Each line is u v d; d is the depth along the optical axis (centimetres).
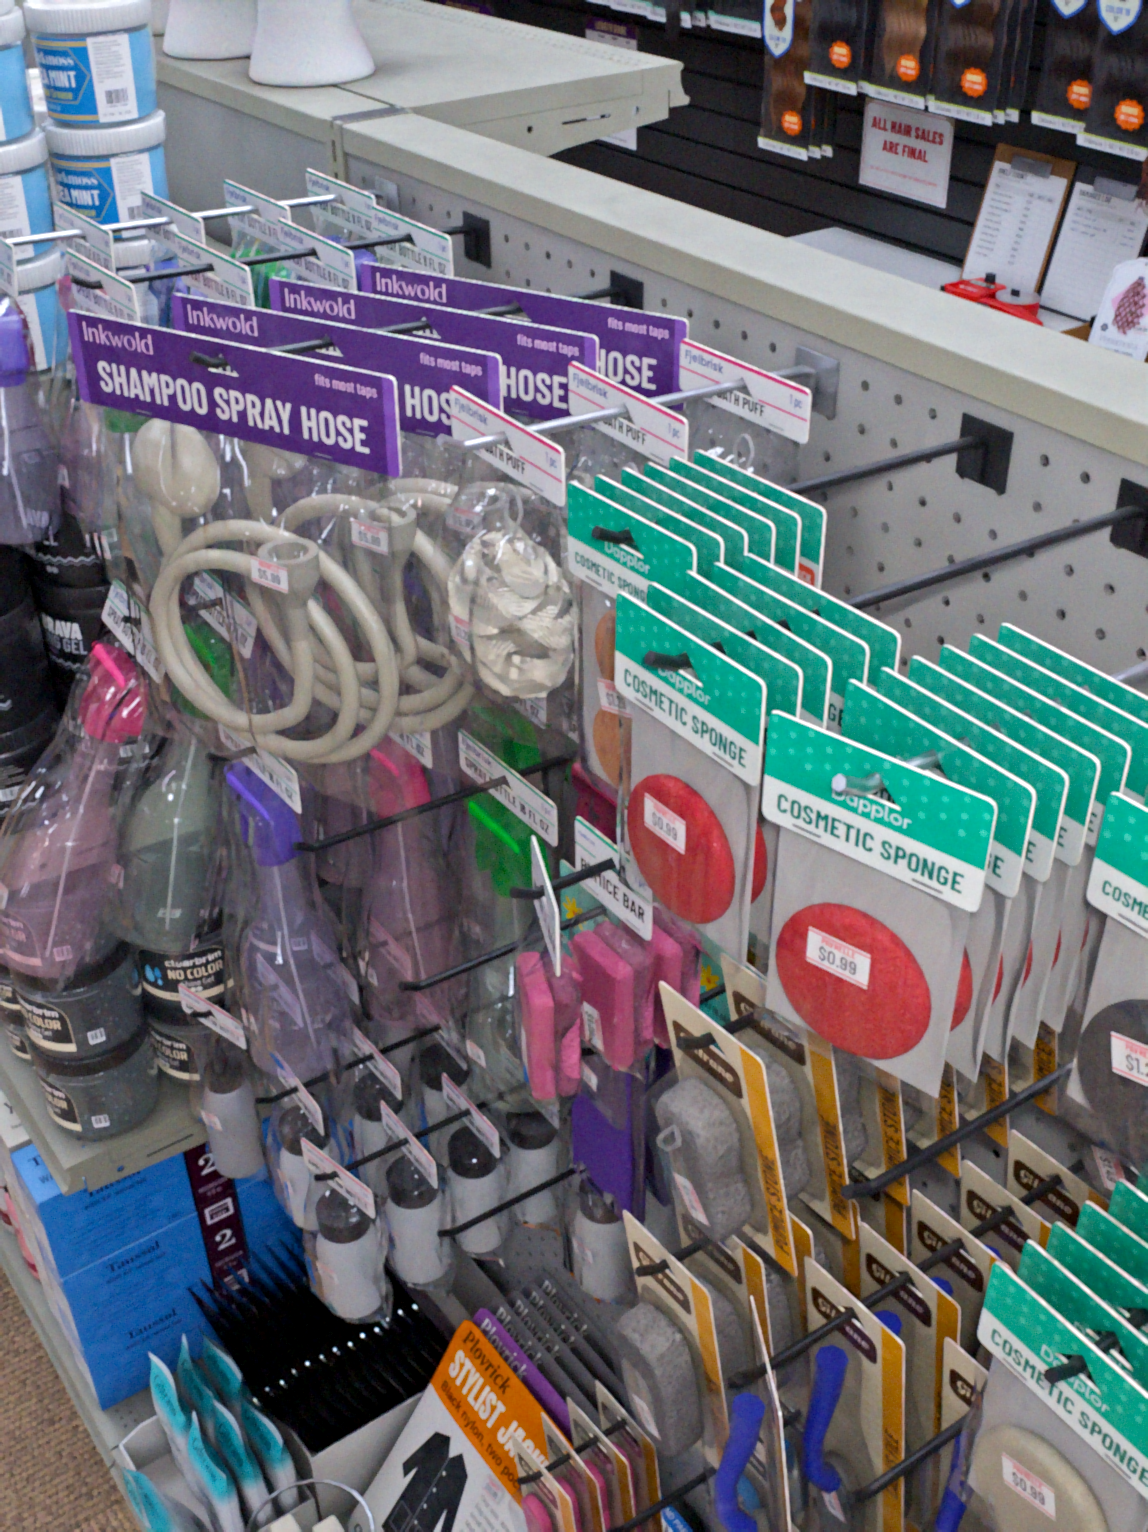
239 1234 187.5
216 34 147.1
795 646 60.7
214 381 89.6
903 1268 81.1
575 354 90.8
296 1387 166.7
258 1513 158.6
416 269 112.9
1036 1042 82.5
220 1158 149.2
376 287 103.1
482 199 112.5
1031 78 287.8
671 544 68.2
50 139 118.6
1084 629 81.3
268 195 140.6
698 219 101.7
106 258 108.6
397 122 125.5
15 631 131.9
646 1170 116.2
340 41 136.8
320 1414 169.1
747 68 346.0
